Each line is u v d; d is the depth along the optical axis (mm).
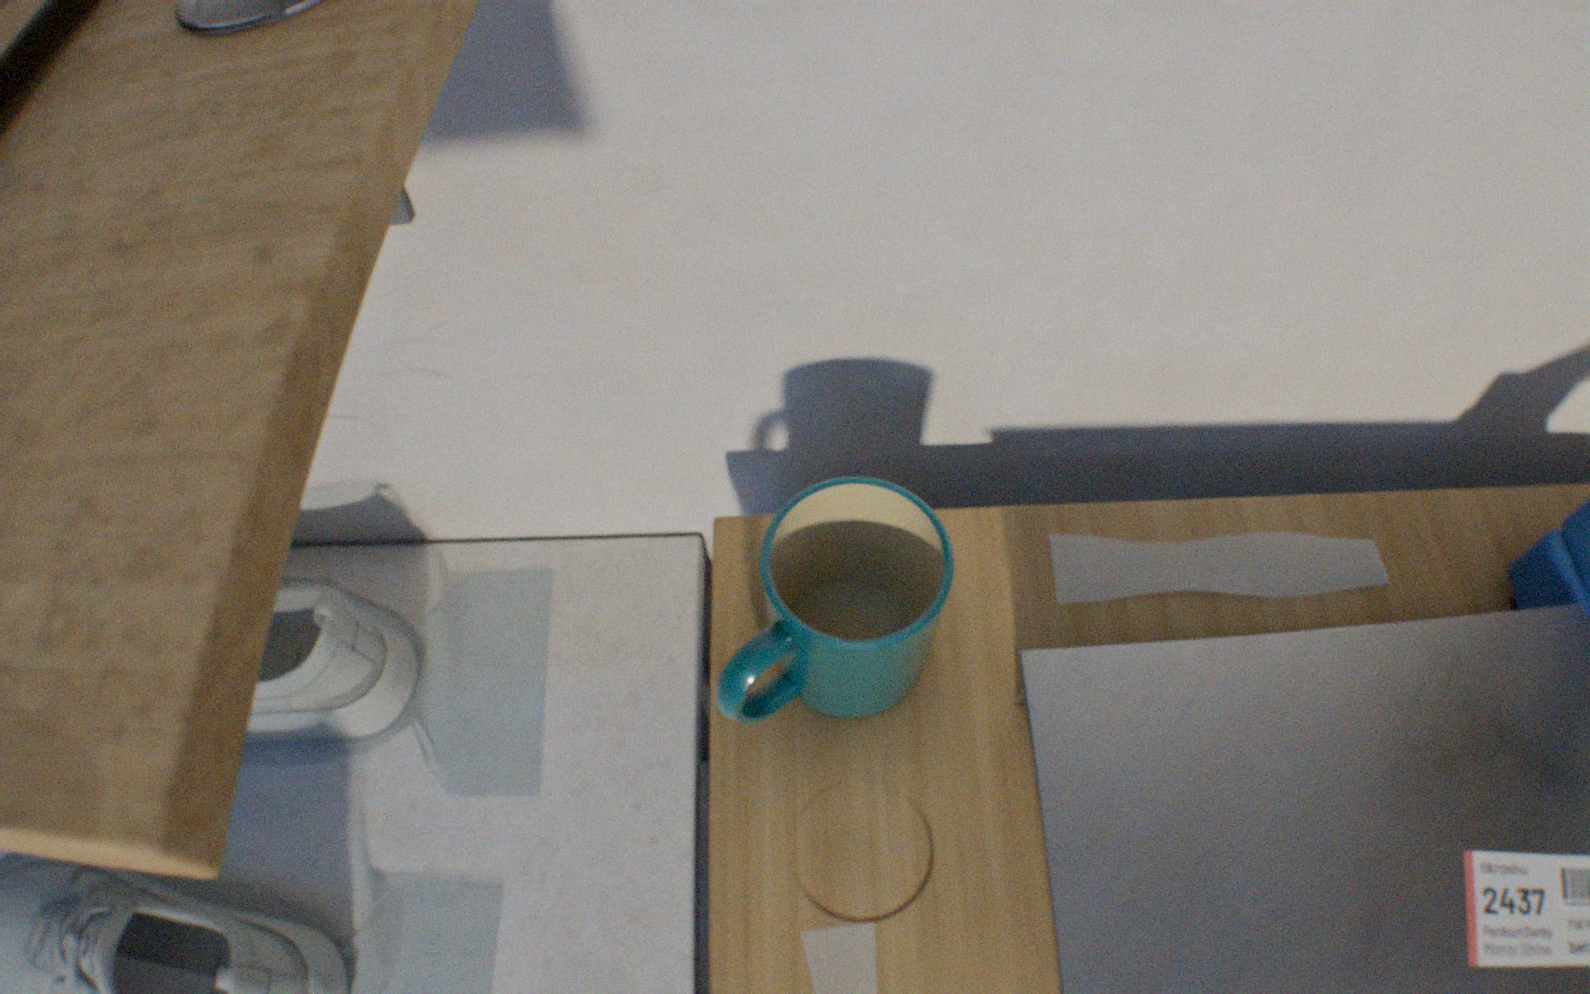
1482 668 380
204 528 129
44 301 158
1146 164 379
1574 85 323
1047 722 375
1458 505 499
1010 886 397
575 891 508
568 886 509
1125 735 371
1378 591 470
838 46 330
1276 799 354
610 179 380
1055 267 433
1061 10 316
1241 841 345
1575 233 399
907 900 395
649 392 506
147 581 124
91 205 174
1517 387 516
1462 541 485
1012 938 385
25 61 209
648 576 616
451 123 349
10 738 110
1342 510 498
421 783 540
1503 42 310
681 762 549
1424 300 449
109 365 147
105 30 221
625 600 607
